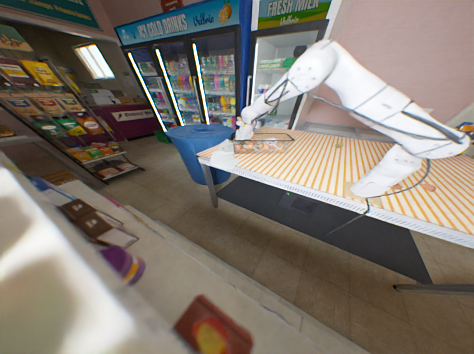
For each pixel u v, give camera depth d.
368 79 0.301
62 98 1.215
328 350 0.396
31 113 1.122
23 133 1.146
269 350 0.222
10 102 1.031
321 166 0.762
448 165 0.811
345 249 0.891
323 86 1.552
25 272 0.096
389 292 0.858
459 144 0.305
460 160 0.877
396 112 0.308
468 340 0.698
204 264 0.582
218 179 1.667
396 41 1.133
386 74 1.279
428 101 1.273
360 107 0.328
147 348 0.070
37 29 3.248
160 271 0.313
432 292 0.715
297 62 0.301
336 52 0.290
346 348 0.400
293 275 0.925
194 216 1.330
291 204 1.108
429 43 1.071
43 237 0.118
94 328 0.075
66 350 0.068
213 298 0.275
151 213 1.349
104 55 2.856
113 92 2.991
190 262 0.330
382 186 0.465
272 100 0.417
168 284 0.293
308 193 0.587
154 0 1.742
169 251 0.351
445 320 0.758
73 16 1.961
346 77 0.322
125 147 2.778
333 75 0.338
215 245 1.089
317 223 1.061
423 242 1.153
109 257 0.256
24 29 3.130
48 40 3.416
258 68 1.364
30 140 1.062
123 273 0.246
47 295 0.086
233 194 1.329
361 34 1.190
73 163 2.166
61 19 1.899
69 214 0.323
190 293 0.281
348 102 0.345
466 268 0.988
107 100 2.584
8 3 1.595
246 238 1.146
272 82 1.708
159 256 0.340
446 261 1.026
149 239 0.378
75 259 0.104
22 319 0.077
